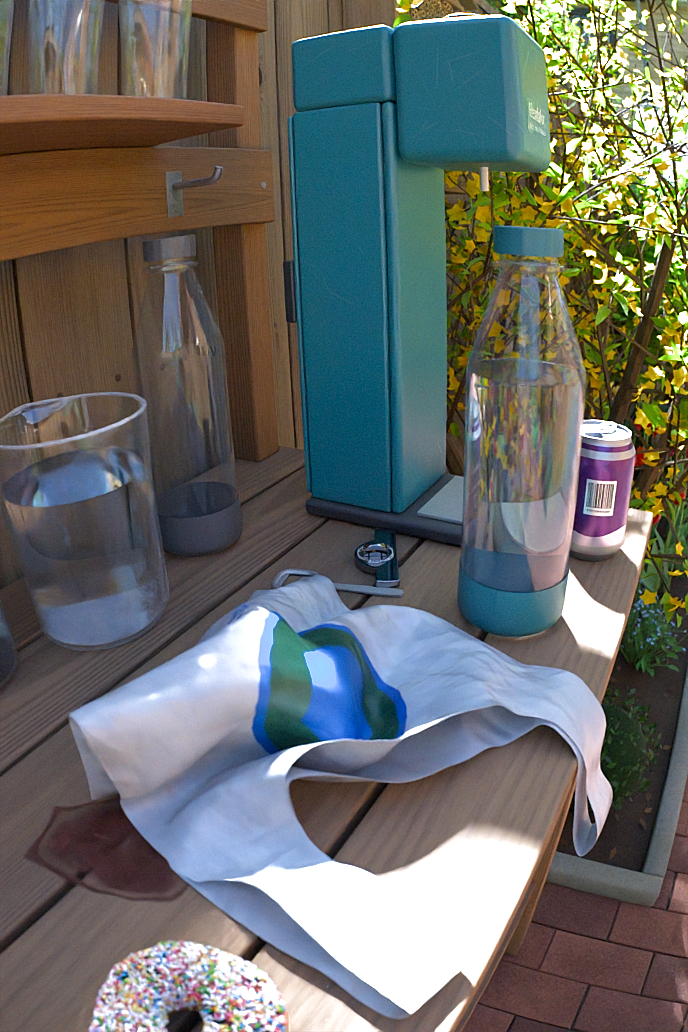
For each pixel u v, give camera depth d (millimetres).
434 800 348
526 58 425
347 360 593
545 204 712
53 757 377
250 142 671
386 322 560
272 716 339
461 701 368
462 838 322
